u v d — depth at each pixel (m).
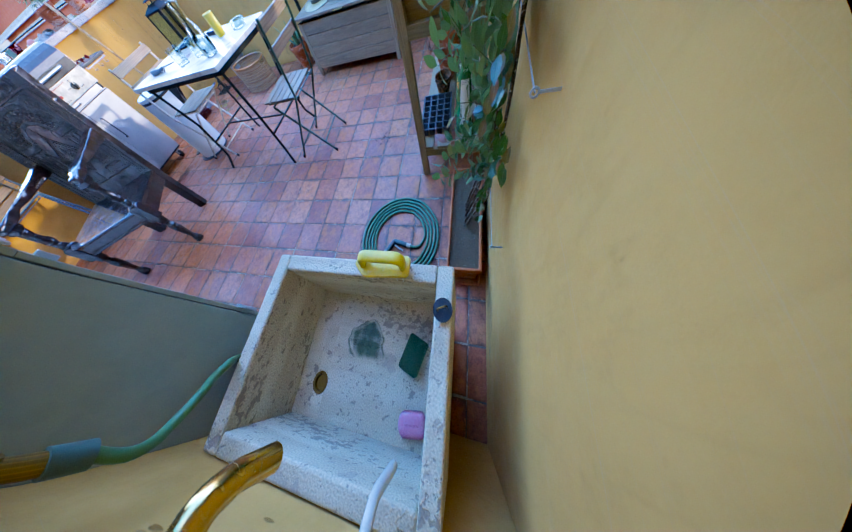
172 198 2.235
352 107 2.126
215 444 0.453
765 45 0.086
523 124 0.462
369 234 1.408
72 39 2.079
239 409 0.493
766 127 0.085
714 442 0.100
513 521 0.436
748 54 0.091
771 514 0.079
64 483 0.316
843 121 0.065
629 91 0.160
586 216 0.210
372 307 0.718
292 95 1.520
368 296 0.738
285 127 2.283
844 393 0.063
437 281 0.484
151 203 1.555
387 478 0.291
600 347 0.183
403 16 0.820
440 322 0.443
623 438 0.155
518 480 0.410
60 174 1.481
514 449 0.445
